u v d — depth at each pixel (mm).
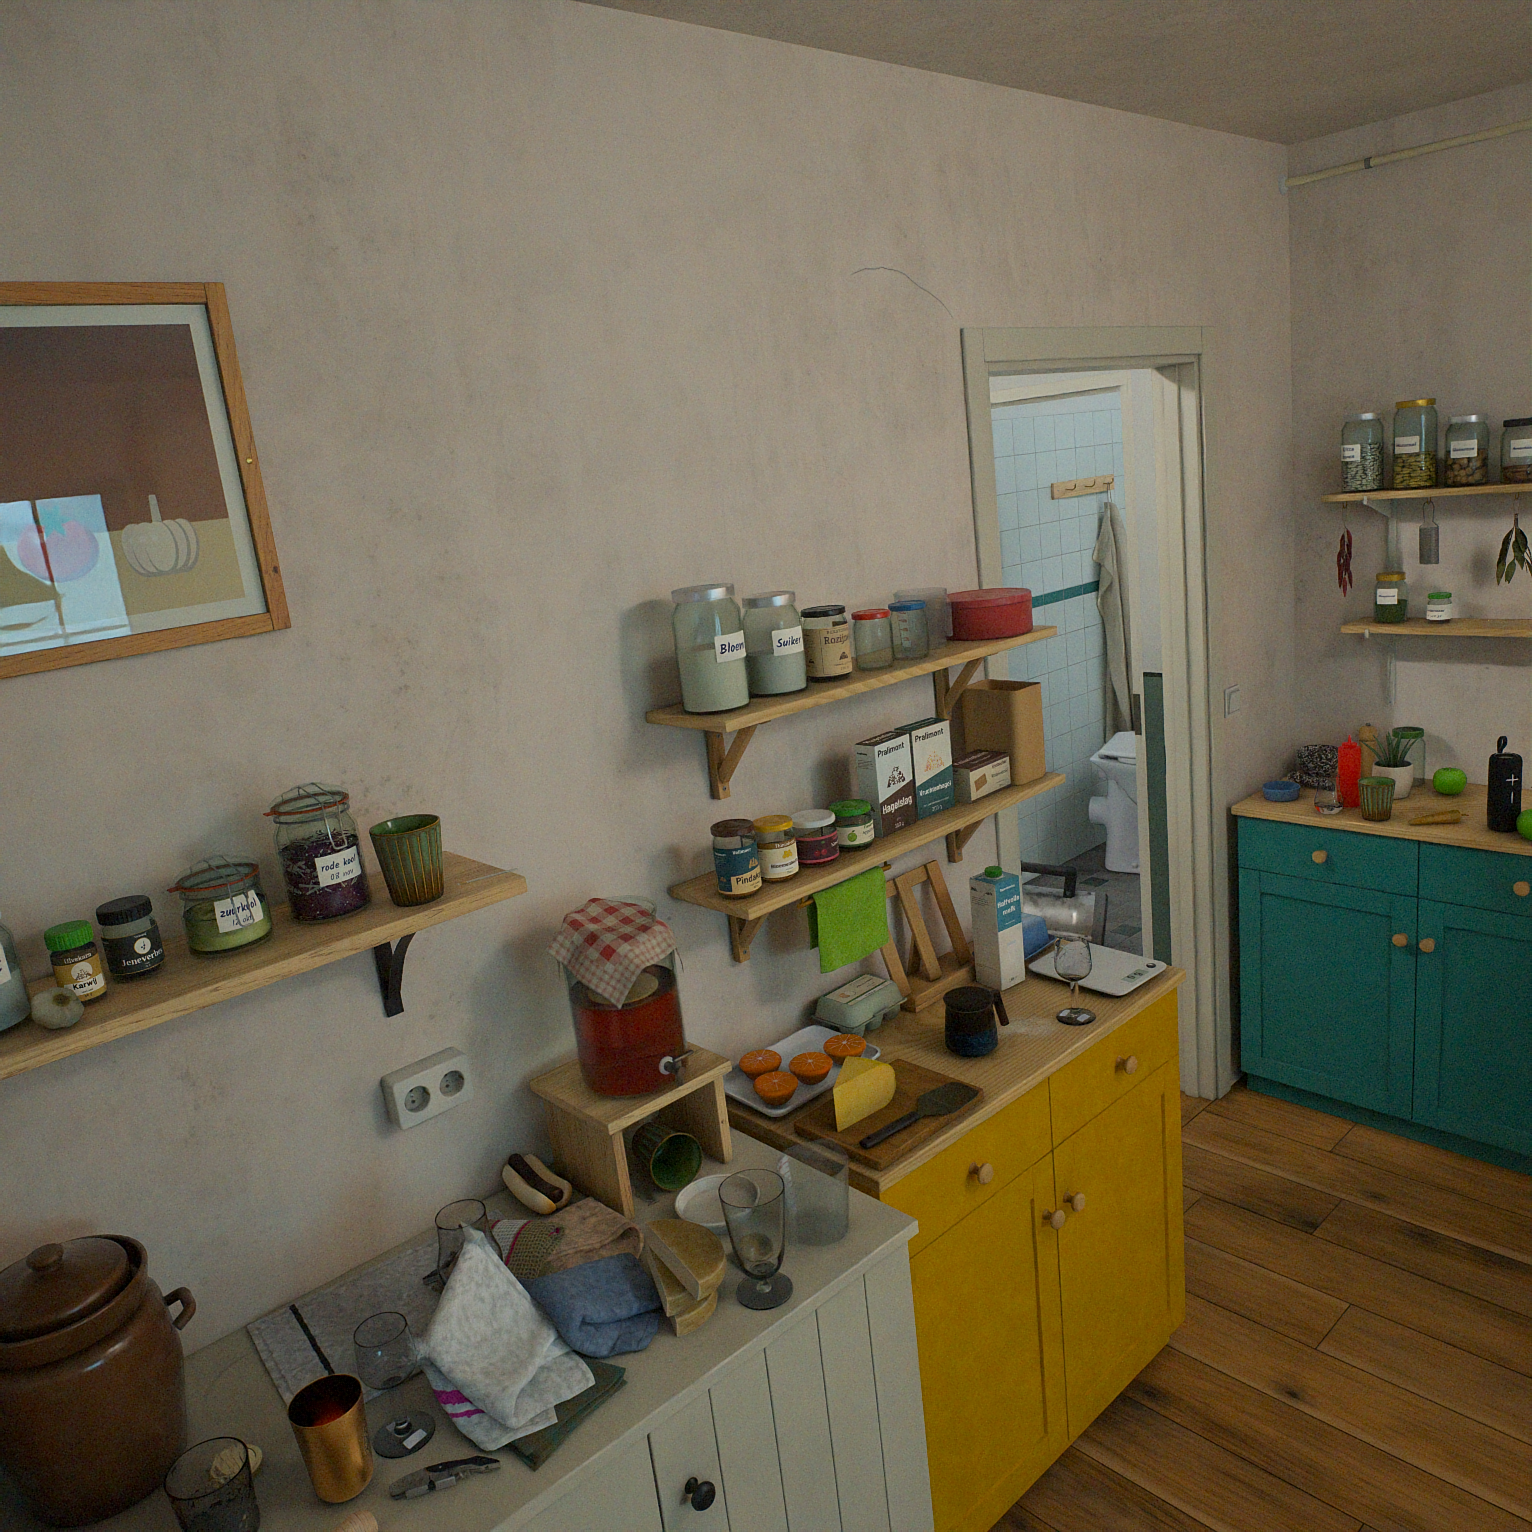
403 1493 1283
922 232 2262
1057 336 2559
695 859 2045
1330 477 3311
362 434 1582
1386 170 3021
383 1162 1710
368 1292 1625
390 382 1600
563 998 1891
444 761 1712
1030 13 1983
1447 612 3075
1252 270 3118
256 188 1460
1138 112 2686
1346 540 3321
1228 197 3001
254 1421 1414
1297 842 3156
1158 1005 2288
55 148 1313
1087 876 5326
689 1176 1806
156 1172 1500
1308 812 3134
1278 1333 2542
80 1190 1442
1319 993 3220
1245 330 3124
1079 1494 2209
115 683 1413
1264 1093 3454
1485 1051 2929
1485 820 2923
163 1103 1498
